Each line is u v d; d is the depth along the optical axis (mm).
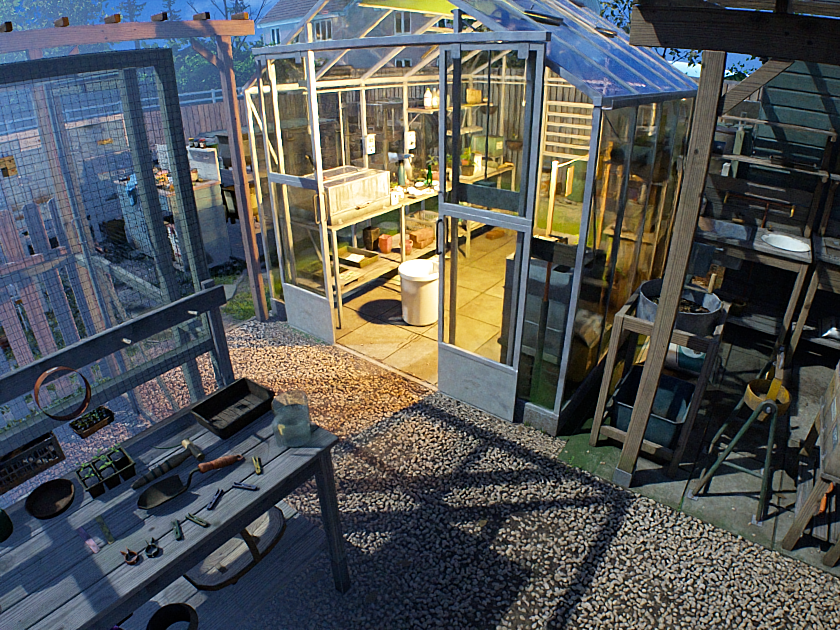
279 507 1926
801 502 1984
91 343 1312
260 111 3127
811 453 2445
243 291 4436
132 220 5069
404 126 4661
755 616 1673
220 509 1282
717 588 1808
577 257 2226
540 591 1863
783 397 2058
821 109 2930
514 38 1955
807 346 3441
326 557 2043
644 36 1595
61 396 2814
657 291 2471
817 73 2860
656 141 2844
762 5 2452
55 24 2215
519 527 2154
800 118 3040
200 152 4735
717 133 4860
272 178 3304
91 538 1169
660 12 1530
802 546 1931
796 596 1722
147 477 1347
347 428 2775
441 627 1742
